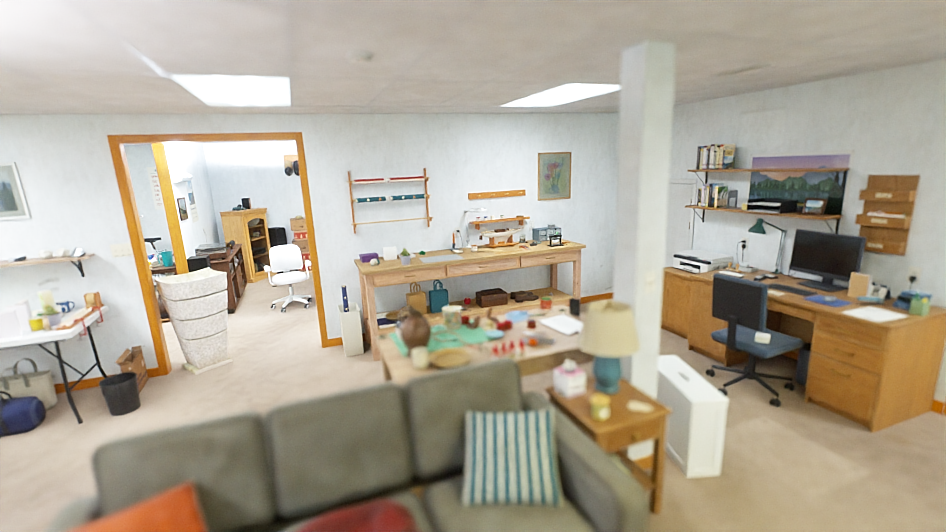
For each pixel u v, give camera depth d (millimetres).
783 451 2774
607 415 2128
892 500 2354
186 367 4325
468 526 1750
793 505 2350
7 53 1854
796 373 3608
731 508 2348
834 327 3029
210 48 1911
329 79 2674
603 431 2051
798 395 3399
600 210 5595
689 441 2535
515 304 4885
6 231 3612
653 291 2413
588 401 2294
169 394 3841
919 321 2817
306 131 4239
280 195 8215
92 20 1508
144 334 4104
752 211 3955
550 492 1805
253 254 7765
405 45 1998
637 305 2401
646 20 1783
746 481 2535
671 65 2170
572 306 3118
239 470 1774
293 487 1834
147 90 2769
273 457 1835
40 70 2159
